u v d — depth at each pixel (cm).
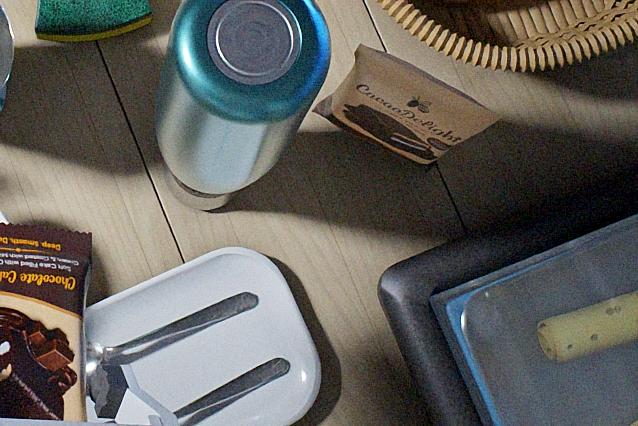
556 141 97.1
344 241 95.7
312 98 72.2
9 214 96.0
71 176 96.5
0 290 73.9
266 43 72.1
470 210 96.1
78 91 97.7
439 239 95.7
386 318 94.6
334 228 95.8
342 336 94.4
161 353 93.6
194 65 71.7
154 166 96.6
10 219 95.9
